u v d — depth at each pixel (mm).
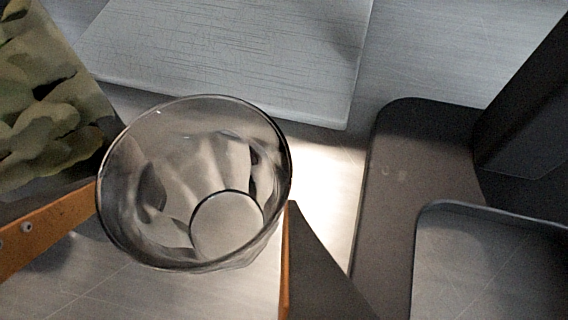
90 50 291
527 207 199
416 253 210
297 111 253
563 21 149
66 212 126
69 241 219
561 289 198
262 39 293
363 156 246
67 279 207
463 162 215
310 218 223
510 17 316
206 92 264
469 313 193
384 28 313
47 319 196
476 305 195
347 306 79
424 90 275
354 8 310
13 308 200
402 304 175
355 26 298
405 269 183
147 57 285
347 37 292
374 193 206
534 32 306
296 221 125
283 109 255
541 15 317
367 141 252
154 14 313
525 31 306
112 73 277
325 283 88
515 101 175
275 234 218
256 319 194
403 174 212
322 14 307
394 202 203
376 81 281
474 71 284
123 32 301
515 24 311
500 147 187
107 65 282
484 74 282
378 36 308
